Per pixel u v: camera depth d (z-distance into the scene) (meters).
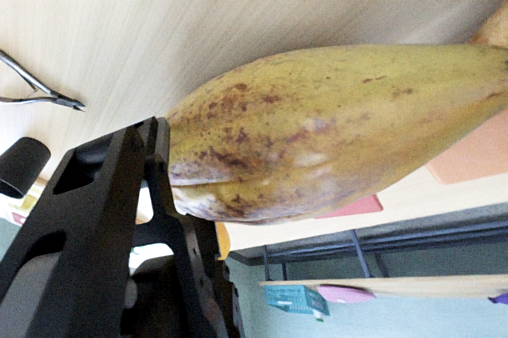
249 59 0.133
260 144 0.080
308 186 0.078
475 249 1.170
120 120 0.201
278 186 0.081
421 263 1.309
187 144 0.102
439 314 1.165
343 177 0.074
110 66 0.160
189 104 0.109
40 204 0.052
